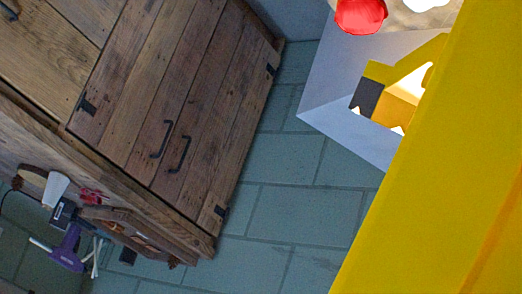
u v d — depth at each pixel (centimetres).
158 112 206.4
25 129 167.9
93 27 185.1
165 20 207.7
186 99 216.3
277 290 210.0
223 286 221.7
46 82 172.9
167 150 209.7
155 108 205.3
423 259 11.8
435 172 12.3
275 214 225.4
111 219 202.3
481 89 11.9
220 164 229.8
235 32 234.9
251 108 242.7
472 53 12.5
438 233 11.7
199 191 221.7
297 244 214.9
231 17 233.0
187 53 216.0
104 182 189.6
